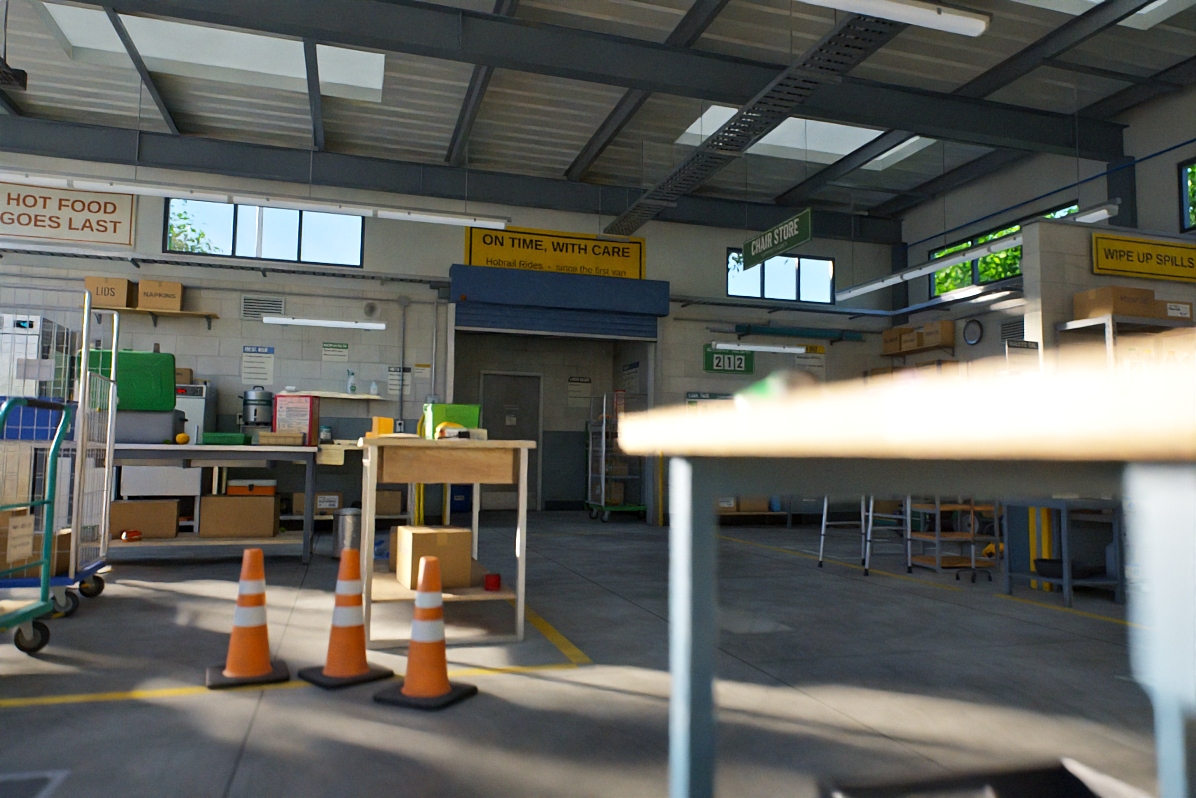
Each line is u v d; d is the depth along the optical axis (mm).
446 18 5905
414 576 3696
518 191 9371
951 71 7034
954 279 20918
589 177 9856
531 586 5100
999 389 432
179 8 5327
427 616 2730
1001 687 2954
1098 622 4187
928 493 1057
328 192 8938
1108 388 370
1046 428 402
